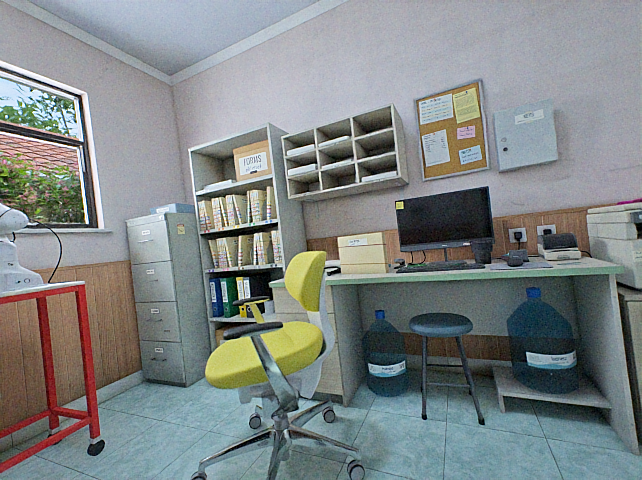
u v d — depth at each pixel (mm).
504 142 1715
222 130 2715
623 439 1247
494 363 1865
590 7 1605
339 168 1952
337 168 1945
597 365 1402
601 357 1347
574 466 1155
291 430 1293
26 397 1795
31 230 1863
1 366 1715
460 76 1874
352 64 2165
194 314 2312
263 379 1093
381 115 1878
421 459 1259
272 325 1009
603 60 1592
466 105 1855
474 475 1155
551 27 1676
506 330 1720
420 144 1976
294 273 1505
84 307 1553
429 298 1890
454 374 1939
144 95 2683
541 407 1519
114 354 2234
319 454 1353
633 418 1178
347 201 2234
